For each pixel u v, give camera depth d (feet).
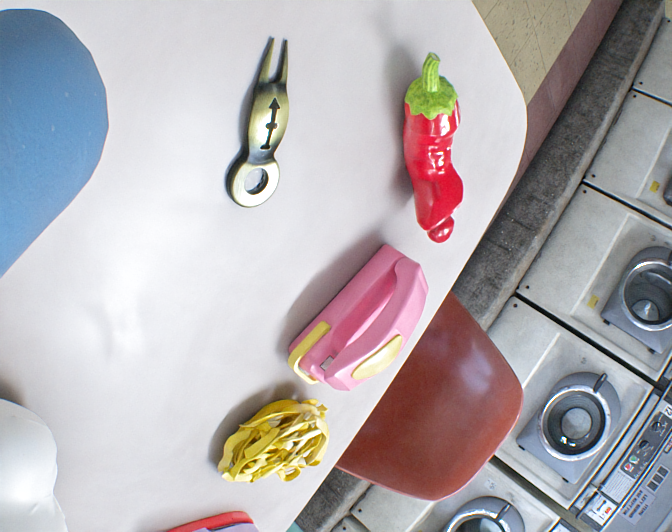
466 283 7.289
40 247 0.565
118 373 0.760
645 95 7.225
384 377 1.491
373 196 1.015
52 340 0.638
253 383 1.040
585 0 6.338
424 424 2.558
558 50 6.406
